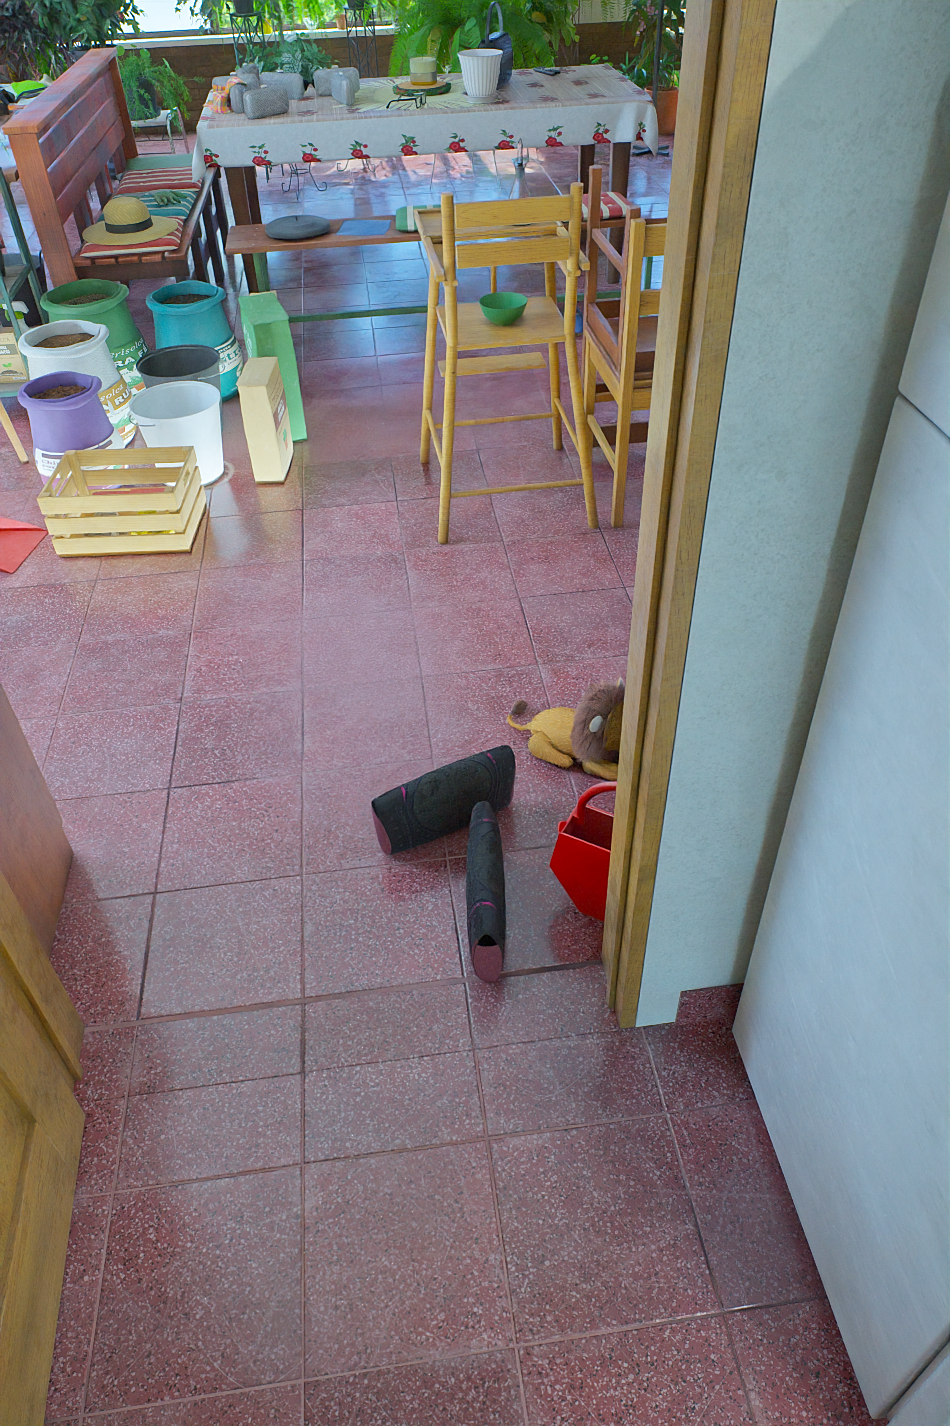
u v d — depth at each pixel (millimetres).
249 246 3833
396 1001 1843
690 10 901
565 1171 1600
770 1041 1540
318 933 1963
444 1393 1377
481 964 1815
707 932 1624
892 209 908
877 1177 1208
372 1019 1816
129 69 5568
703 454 1048
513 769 2116
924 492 940
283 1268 1504
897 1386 1219
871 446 1068
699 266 950
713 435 1035
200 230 4250
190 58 7170
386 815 2012
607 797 2215
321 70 4356
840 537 1141
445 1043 1776
